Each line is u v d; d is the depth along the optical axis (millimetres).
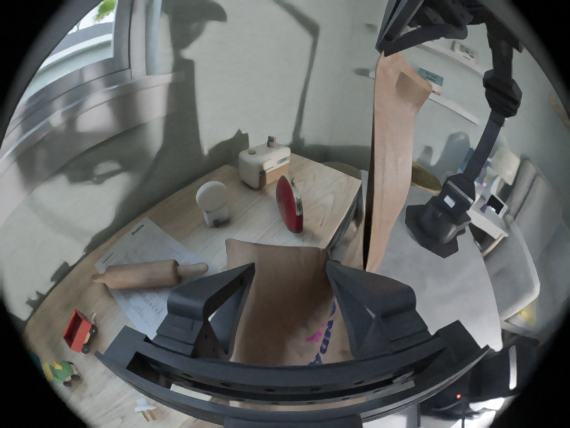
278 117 666
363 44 818
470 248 371
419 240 381
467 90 591
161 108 275
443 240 361
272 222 362
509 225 520
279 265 247
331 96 1020
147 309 188
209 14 227
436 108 794
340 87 1083
